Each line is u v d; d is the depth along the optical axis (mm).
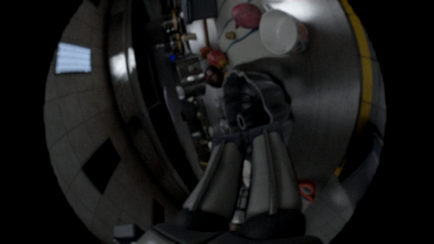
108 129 1800
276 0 119
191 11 310
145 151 2696
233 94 378
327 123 127
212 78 564
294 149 230
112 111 2131
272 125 54
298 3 82
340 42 54
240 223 245
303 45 118
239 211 275
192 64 1019
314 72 132
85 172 630
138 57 2319
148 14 2139
